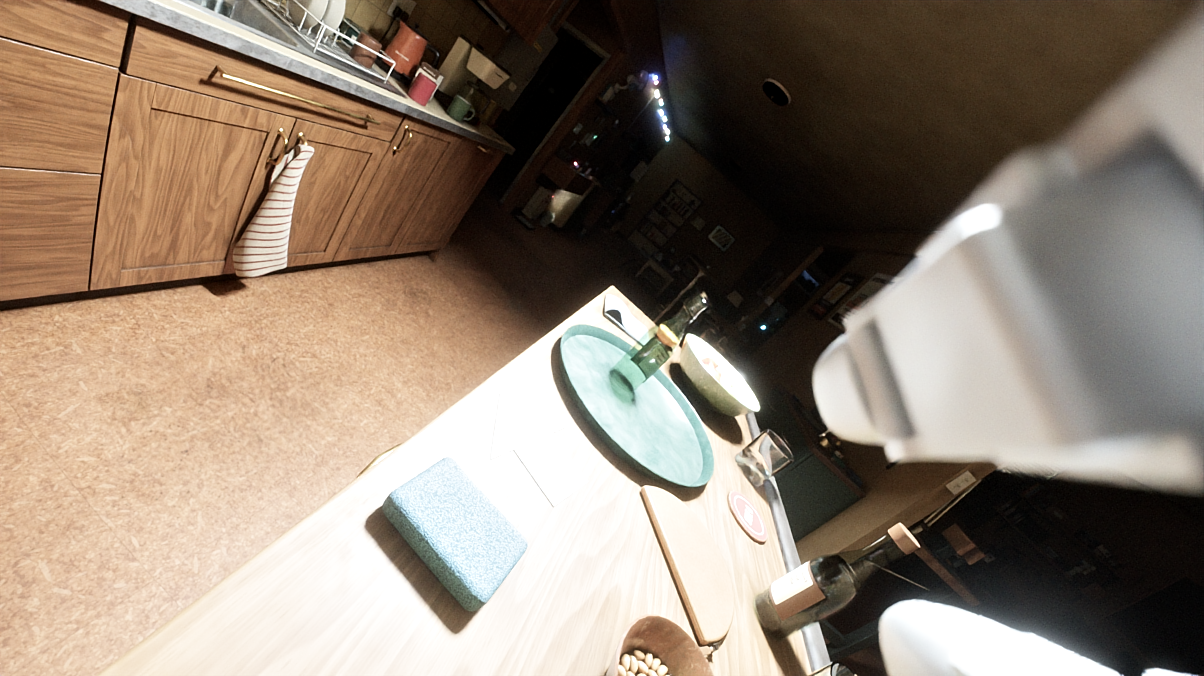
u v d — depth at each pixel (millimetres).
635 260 7840
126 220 791
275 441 996
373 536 227
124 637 554
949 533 1681
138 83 646
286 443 1014
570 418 486
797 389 3073
